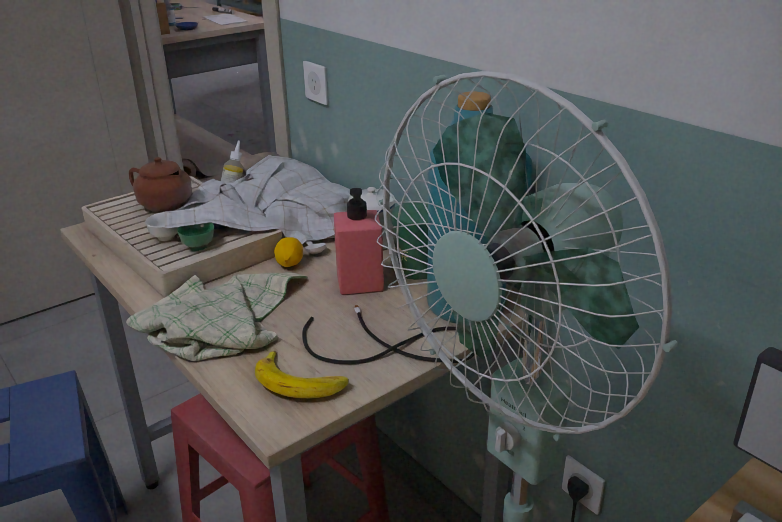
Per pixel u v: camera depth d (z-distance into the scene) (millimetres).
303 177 1591
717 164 908
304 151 1721
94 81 2394
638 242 1041
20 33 2205
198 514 1607
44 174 2405
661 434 1122
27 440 1354
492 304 721
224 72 5585
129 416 1705
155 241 1337
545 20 1048
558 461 947
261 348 1113
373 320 1177
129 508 1778
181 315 1096
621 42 962
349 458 1918
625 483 1220
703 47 876
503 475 1391
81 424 1393
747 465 936
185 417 1404
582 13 995
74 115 2394
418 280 1288
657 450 1140
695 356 1026
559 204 776
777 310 907
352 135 1537
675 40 901
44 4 2216
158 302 1225
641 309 1076
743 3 823
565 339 1223
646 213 604
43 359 2328
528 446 911
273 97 1735
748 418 715
